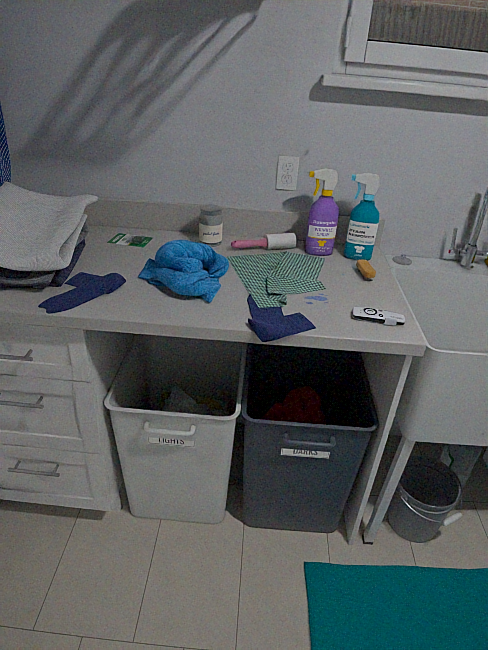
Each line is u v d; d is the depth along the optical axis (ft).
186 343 5.954
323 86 4.646
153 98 4.792
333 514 5.298
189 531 5.449
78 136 5.031
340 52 4.660
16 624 4.423
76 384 4.264
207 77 4.662
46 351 4.119
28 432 4.674
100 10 4.391
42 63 4.662
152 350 6.033
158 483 5.161
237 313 3.971
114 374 4.961
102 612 4.594
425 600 4.854
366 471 4.917
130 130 4.972
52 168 5.229
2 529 5.289
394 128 4.813
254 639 4.470
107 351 4.655
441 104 4.662
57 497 5.158
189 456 4.874
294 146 4.969
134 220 5.438
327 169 4.701
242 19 4.377
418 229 5.366
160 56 4.582
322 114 4.785
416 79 4.744
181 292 4.045
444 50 4.526
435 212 5.250
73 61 4.641
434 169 5.004
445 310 5.420
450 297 5.339
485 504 5.983
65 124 4.971
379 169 5.041
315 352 5.918
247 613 4.682
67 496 5.149
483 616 4.723
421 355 3.788
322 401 6.291
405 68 4.698
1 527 5.309
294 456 4.780
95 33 4.499
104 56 4.605
